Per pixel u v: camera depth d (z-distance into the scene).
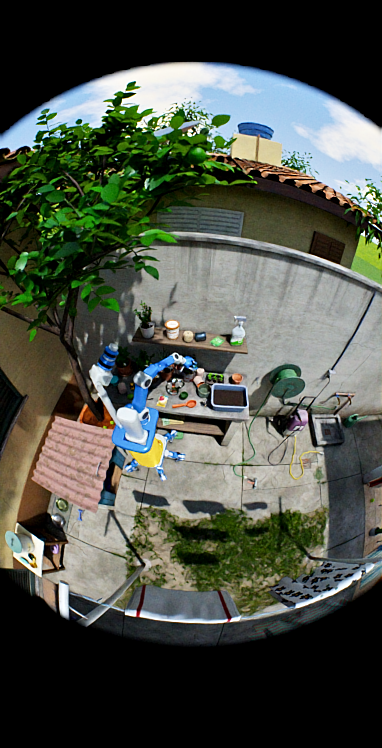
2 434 1.006
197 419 2.161
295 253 1.088
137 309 1.588
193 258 1.244
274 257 1.155
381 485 1.285
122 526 1.430
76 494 1.115
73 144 0.247
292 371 1.779
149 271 0.504
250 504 1.708
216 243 1.151
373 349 1.522
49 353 1.731
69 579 0.642
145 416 1.421
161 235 0.373
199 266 1.282
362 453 1.989
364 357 1.620
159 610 0.179
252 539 1.358
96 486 1.209
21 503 0.941
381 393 2.027
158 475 1.946
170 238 0.385
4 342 1.071
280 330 1.571
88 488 1.171
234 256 1.199
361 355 1.609
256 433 2.390
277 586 0.326
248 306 1.459
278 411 2.462
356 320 1.349
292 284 1.269
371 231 1.344
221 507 1.695
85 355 2.089
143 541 1.331
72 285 0.450
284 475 1.945
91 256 0.326
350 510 1.379
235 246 1.148
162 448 1.898
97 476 1.273
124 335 1.807
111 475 1.811
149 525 1.488
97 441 1.524
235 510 1.663
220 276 1.318
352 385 1.958
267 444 2.271
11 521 0.678
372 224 1.269
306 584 0.258
